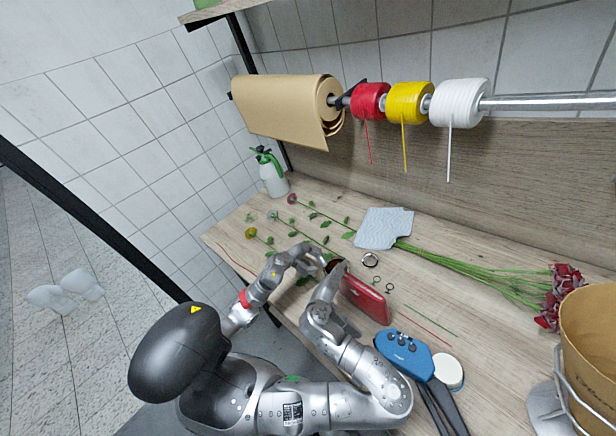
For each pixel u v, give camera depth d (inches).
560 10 22.34
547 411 23.31
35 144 42.05
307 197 52.45
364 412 19.78
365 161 42.57
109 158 47.24
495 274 29.37
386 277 35.07
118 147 47.51
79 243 139.51
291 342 71.10
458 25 26.48
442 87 23.37
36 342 99.21
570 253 30.67
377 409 19.92
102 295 106.23
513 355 26.28
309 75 33.39
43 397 83.14
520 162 27.94
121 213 50.66
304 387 20.60
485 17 25.02
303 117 35.39
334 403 19.94
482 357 26.68
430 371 25.49
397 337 28.13
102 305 102.78
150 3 45.28
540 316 24.46
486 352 26.87
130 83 46.16
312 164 53.89
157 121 49.78
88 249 133.28
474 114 22.92
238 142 60.43
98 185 47.46
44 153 42.80
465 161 31.46
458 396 25.20
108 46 43.61
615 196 25.25
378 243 38.99
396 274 34.98
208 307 19.46
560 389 19.28
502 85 26.90
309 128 36.01
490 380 25.44
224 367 21.60
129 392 75.72
